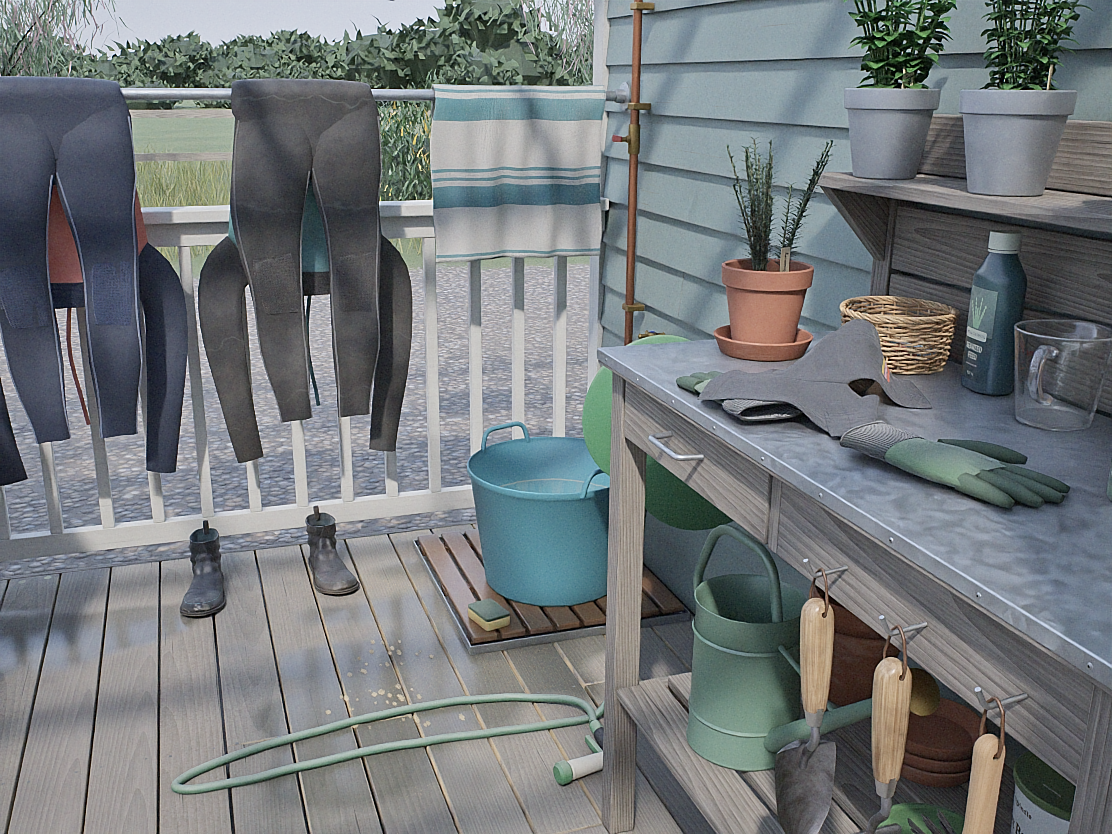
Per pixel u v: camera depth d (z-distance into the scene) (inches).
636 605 70.38
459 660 97.67
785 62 83.05
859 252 75.58
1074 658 31.78
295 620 104.65
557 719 87.57
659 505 82.95
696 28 95.97
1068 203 50.72
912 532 39.49
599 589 105.55
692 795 61.55
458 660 97.67
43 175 94.32
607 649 72.23
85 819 76.40
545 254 111.46
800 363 57.73
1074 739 33.43
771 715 62.37
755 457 48.94
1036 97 51.15
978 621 37.15
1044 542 38.71
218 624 103.75
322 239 106.47
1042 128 51.95
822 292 80.60
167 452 107.43
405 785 80.26
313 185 102.47
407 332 112.23
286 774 81.30
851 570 44.22
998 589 35.06
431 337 117.02
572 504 99.99
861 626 66.67
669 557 111.89
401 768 82.24
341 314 105.90
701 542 104.30
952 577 36.68
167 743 85.10
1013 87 52.55
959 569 36.49
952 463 43.79
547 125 108.14
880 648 67.04
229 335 106.27
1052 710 34.20
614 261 118.95
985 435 50.53
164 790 79.47
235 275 105.49
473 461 109.29
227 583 112.22
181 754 83.72
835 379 55.34
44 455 107.76
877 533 40.56
